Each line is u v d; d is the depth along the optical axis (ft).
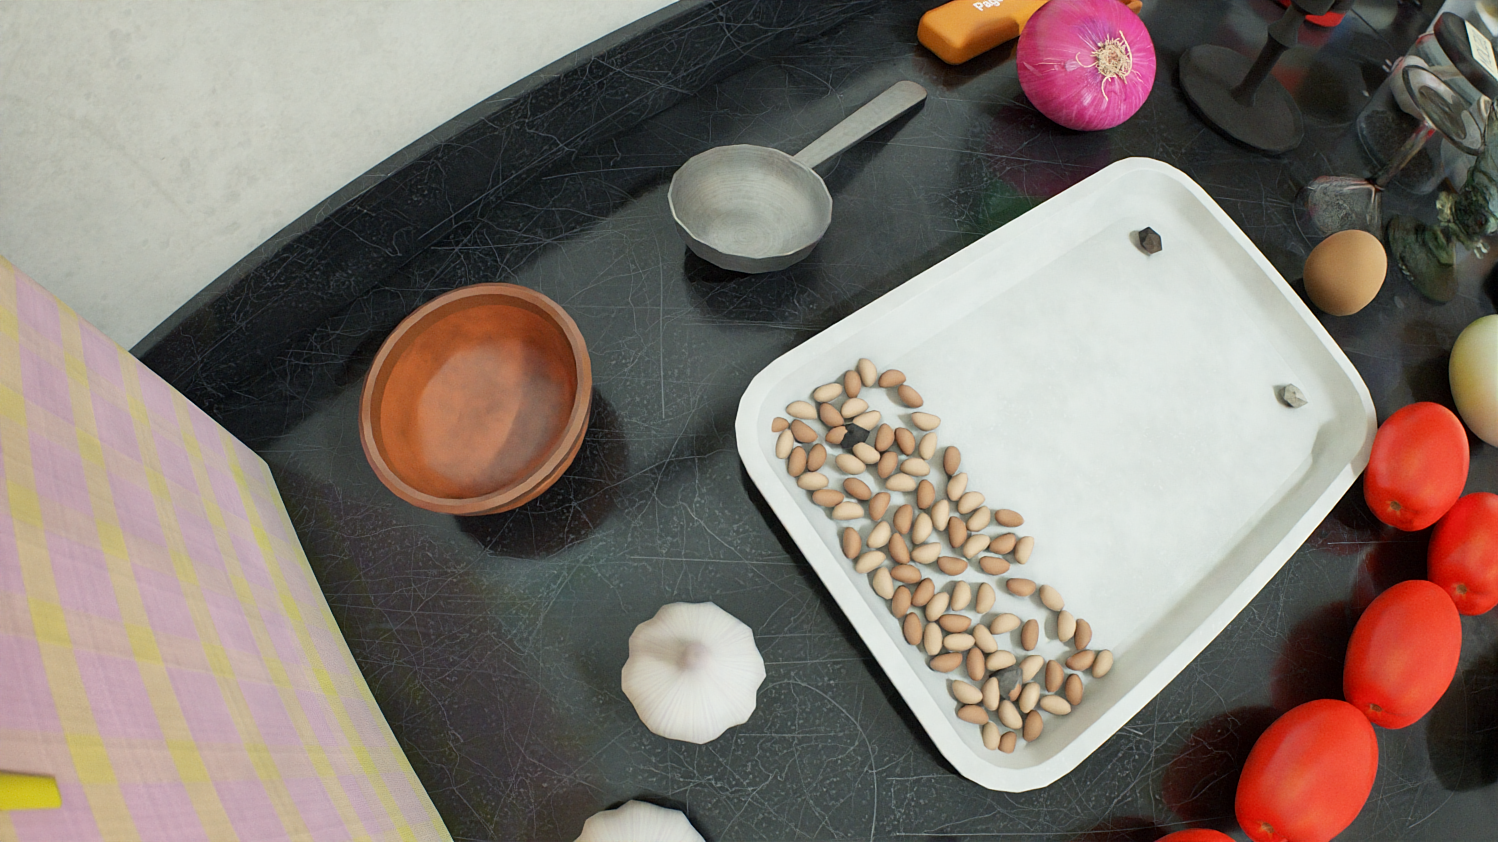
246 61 0.725
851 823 0.862
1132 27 1.029
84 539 0.481
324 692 0.785
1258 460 0.994
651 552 0.986
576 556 0.986
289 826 0.538
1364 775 0.676
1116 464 0.998
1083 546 0.960
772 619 0.953
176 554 0.626
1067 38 1.049
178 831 0.398
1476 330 0.939
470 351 1.032
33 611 0.375
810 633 0.946
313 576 0.976
